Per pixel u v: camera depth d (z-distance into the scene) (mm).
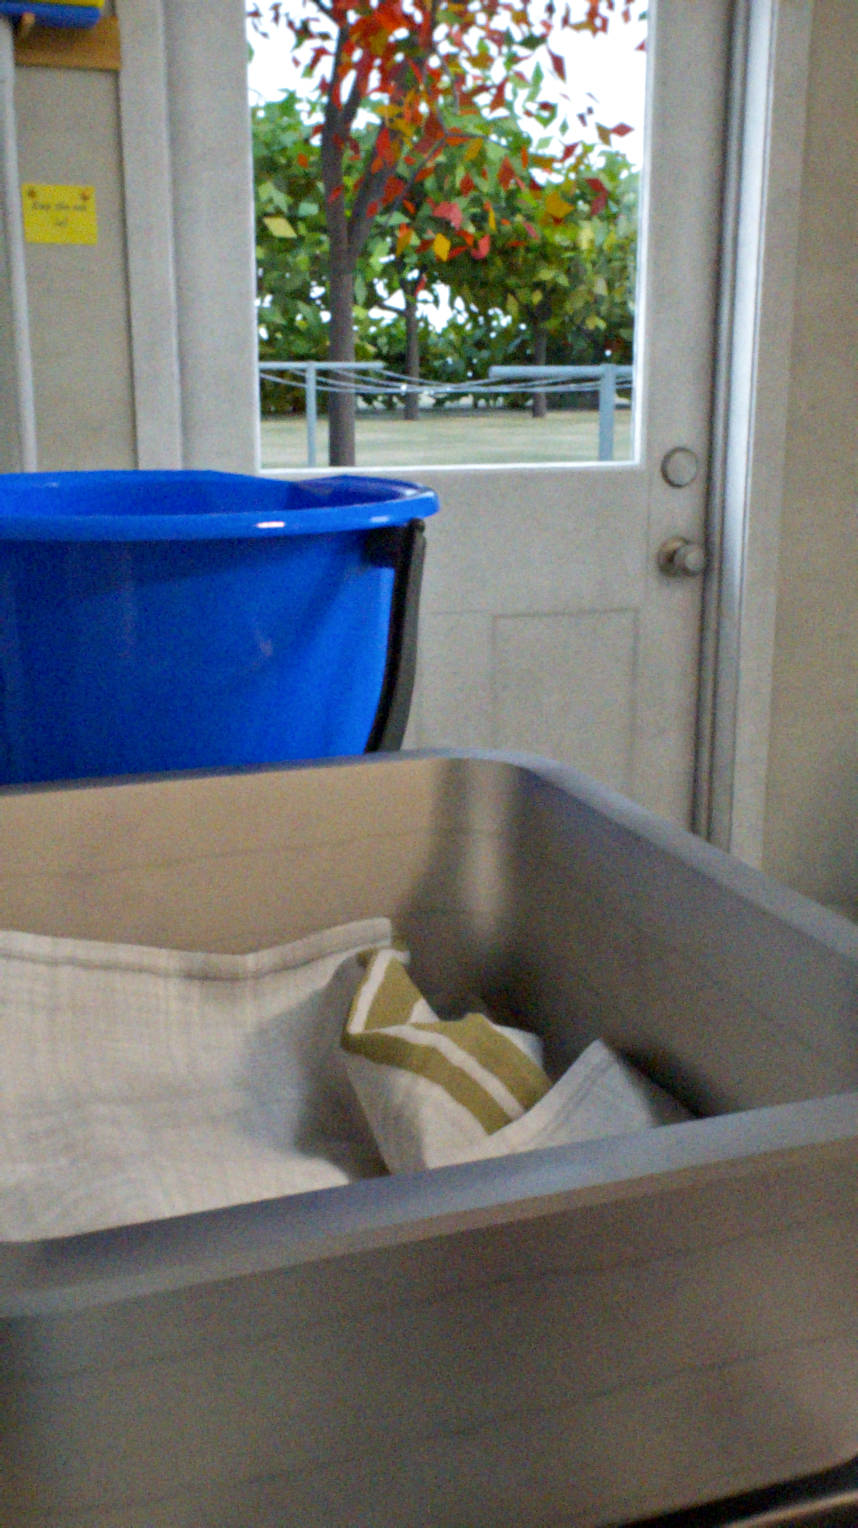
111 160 2014
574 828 545
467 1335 309
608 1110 459
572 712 2525
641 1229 316
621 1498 338
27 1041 535
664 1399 333
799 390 2412
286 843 582
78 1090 517
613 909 518
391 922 599
